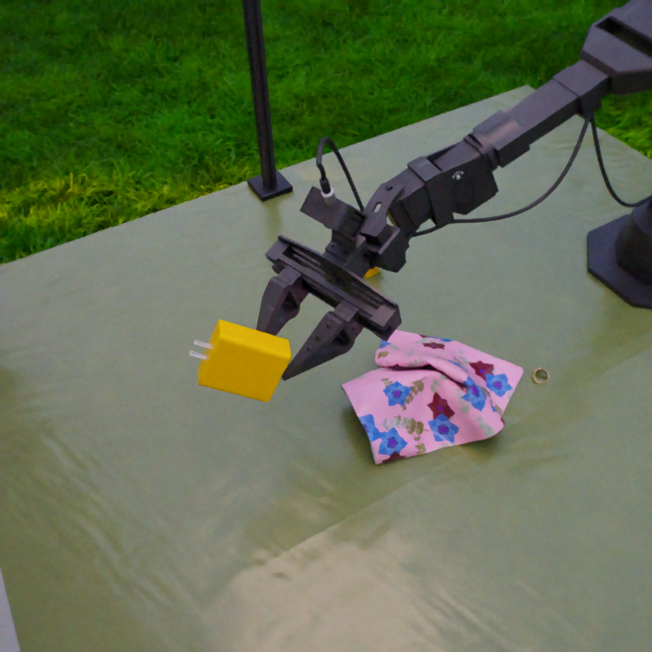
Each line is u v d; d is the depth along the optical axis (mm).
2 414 806
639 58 618
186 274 973
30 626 634
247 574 665
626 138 2506
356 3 3471
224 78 2825
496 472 738
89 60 3087
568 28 3171
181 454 762
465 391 744
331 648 615
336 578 660
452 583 654
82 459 760
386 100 2760
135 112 2751
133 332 895
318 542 686
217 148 2461
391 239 620
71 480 742
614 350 855
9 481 743
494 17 3224
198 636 625
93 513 714
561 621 627
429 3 3385
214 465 751
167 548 685
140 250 1012
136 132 2638
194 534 695
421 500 716
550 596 643
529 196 1085
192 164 2474
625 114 2617
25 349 878
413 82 2887
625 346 860
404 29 3159
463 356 842
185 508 716
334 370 843
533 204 662
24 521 709
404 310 913
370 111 2716
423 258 986
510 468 741
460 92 2820
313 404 807
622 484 724
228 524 702
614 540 681
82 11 3466
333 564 670
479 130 656
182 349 872
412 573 662
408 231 666
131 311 923
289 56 3018
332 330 588
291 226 1045
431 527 695
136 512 714
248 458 757
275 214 1067
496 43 3095
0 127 2651
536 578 656
